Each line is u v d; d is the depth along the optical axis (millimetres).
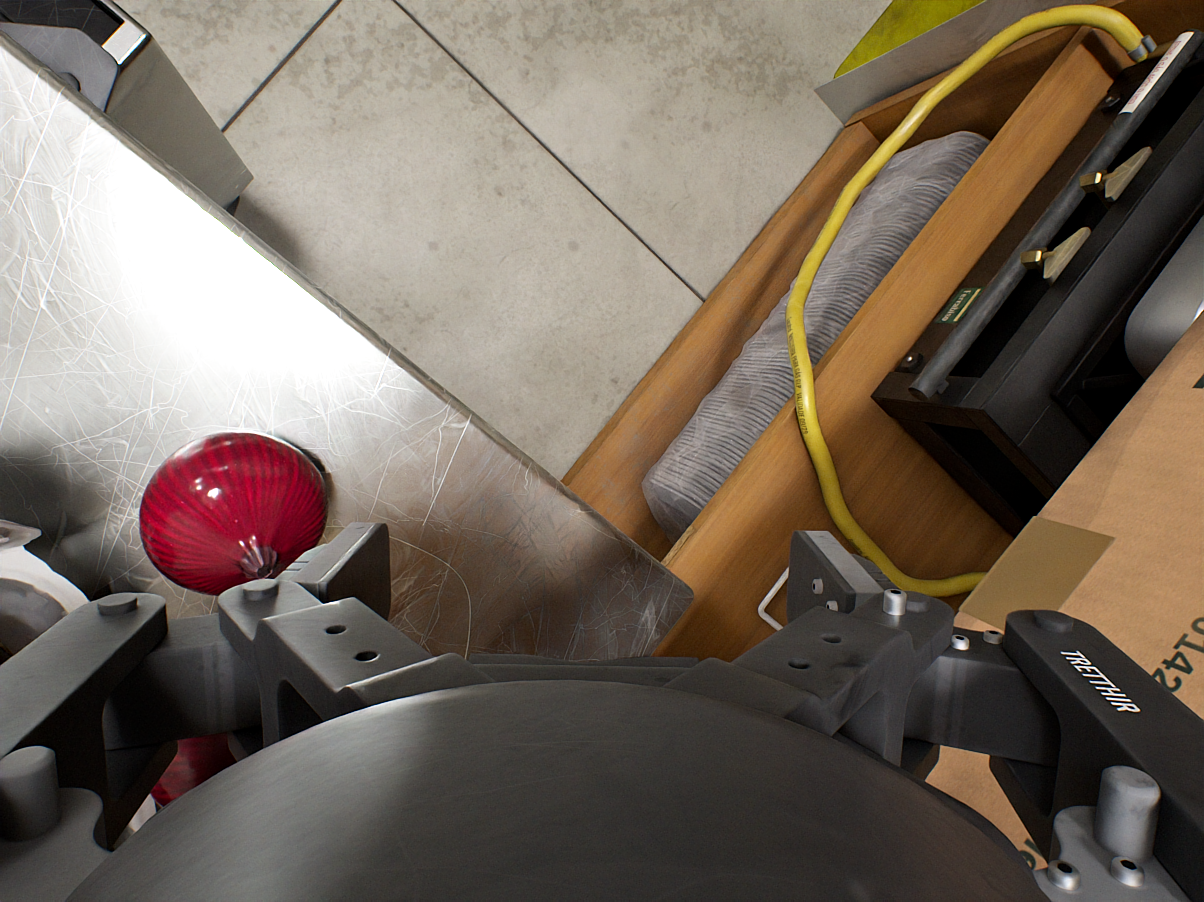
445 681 80
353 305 1048
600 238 1131
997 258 706
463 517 416
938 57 956
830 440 714
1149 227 610
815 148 1209
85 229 353
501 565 425
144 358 365
